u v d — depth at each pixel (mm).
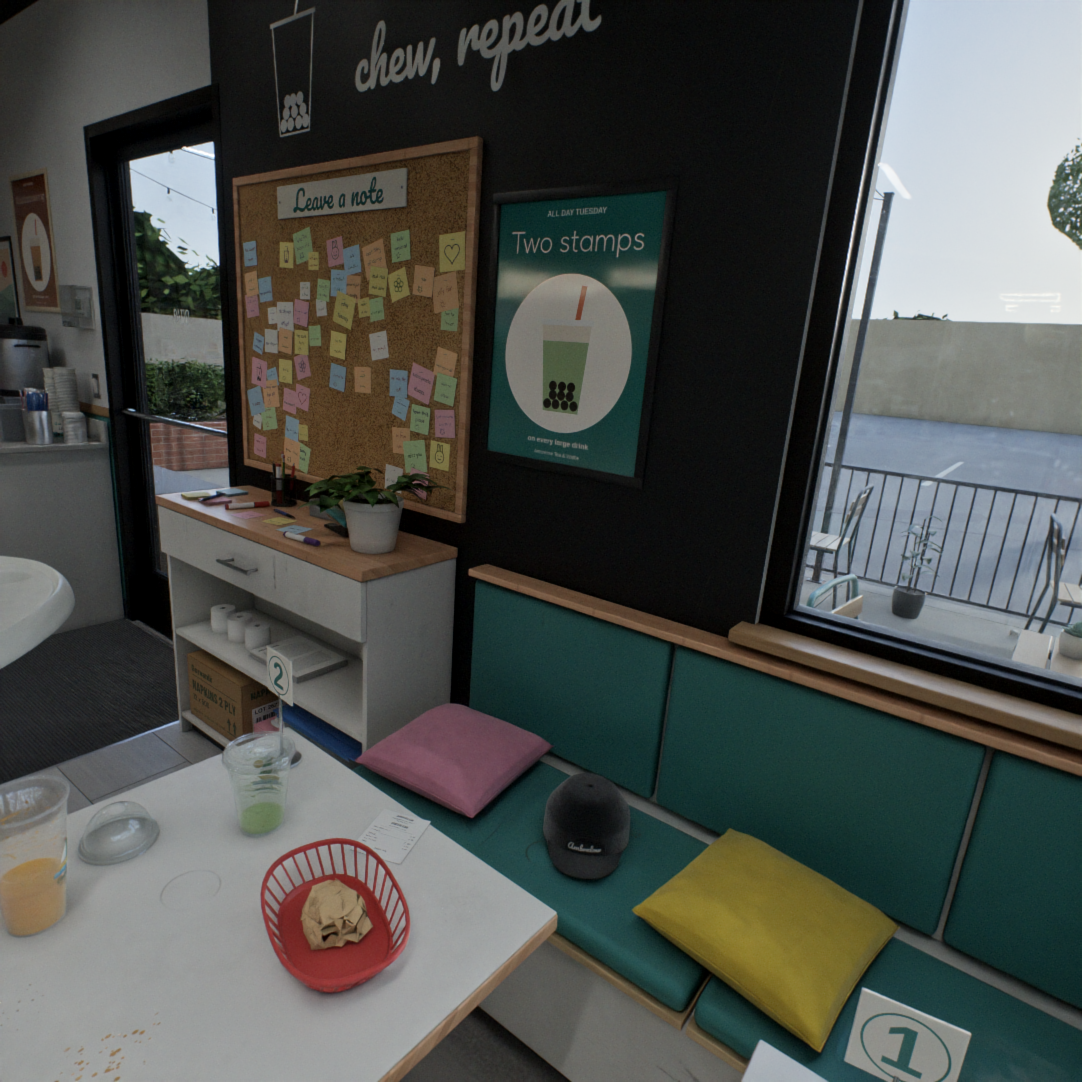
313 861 938
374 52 1824
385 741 1576
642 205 1438
